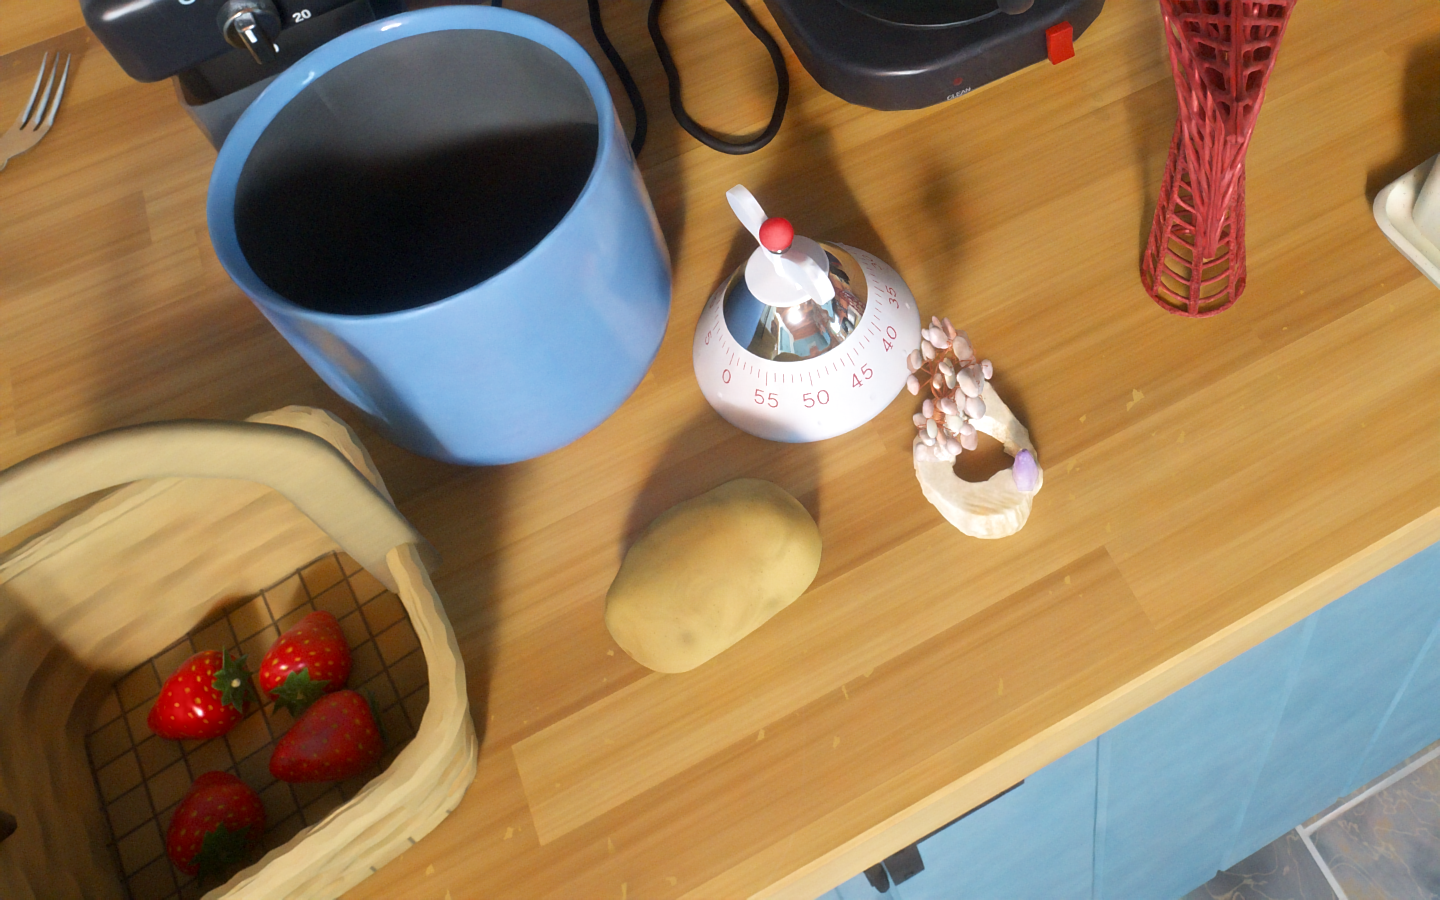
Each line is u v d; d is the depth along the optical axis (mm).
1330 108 757
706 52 811
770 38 807
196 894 545
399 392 562
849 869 567
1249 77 474
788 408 648
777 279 636
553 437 614
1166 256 705
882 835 555
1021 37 757
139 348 709
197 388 693
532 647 603
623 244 588
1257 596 597
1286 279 693
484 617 612
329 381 578
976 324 688
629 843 552
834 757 567
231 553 601
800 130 771
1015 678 582
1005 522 613
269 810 563
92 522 555
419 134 662
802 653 594
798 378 642
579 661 598
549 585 619
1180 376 663
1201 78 556
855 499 635
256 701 583
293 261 612
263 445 462
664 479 647
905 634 596
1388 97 759
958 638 594
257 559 612
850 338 646
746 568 568
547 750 576
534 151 687
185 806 539
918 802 555
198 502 580
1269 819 1155
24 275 742
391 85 635
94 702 592
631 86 790
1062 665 584
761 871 543
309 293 621
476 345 545
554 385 589
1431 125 746
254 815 545
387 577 548
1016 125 763
